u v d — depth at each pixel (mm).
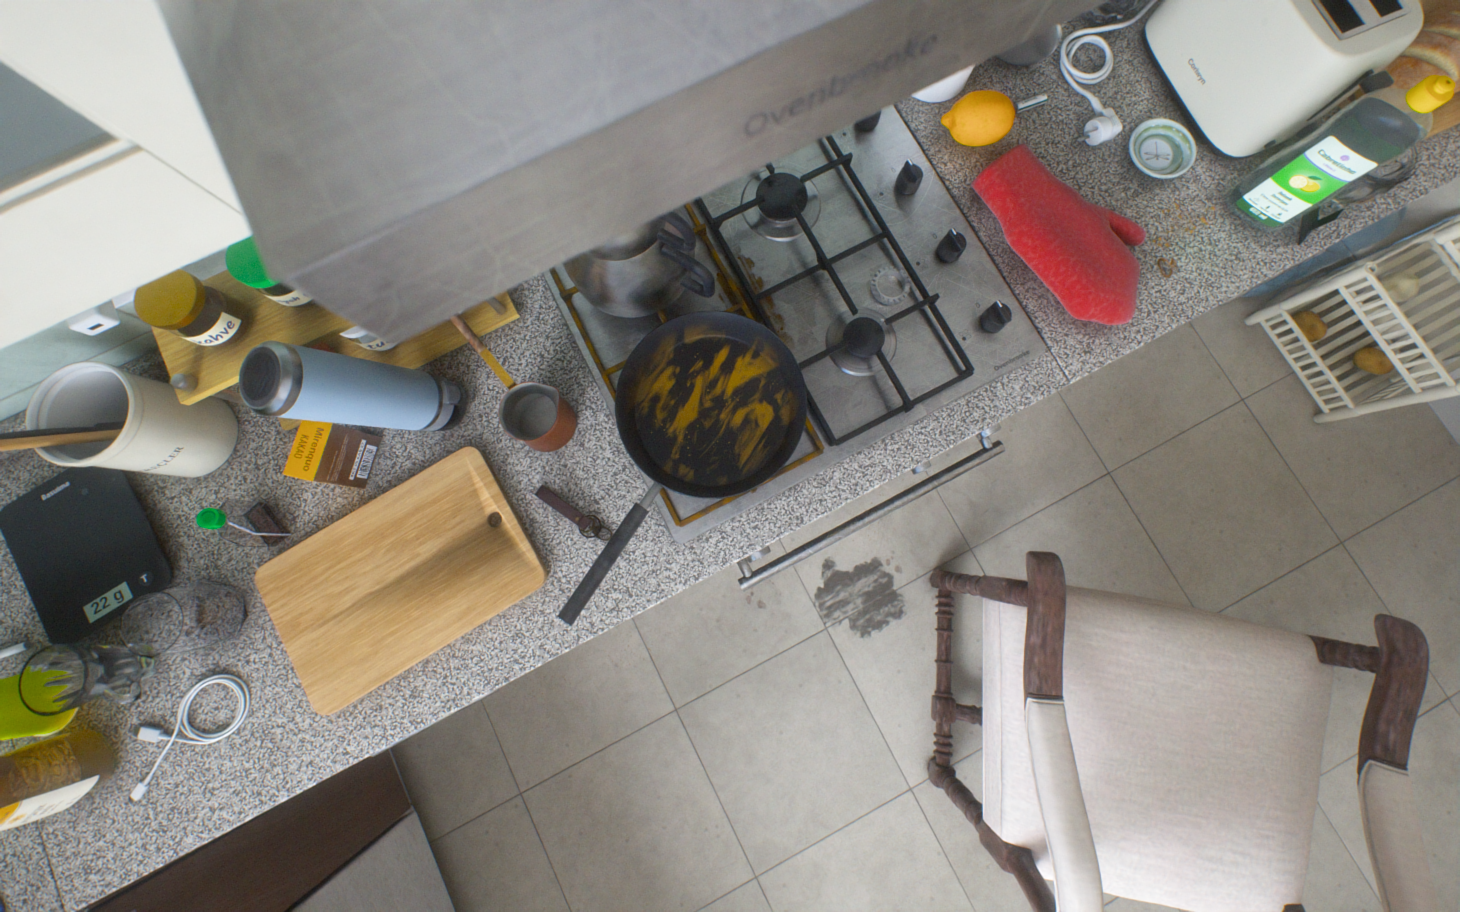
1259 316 1784
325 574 836
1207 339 1828
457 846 1612
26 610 848
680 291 848
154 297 648
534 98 169
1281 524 1733
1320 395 1756
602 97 173
